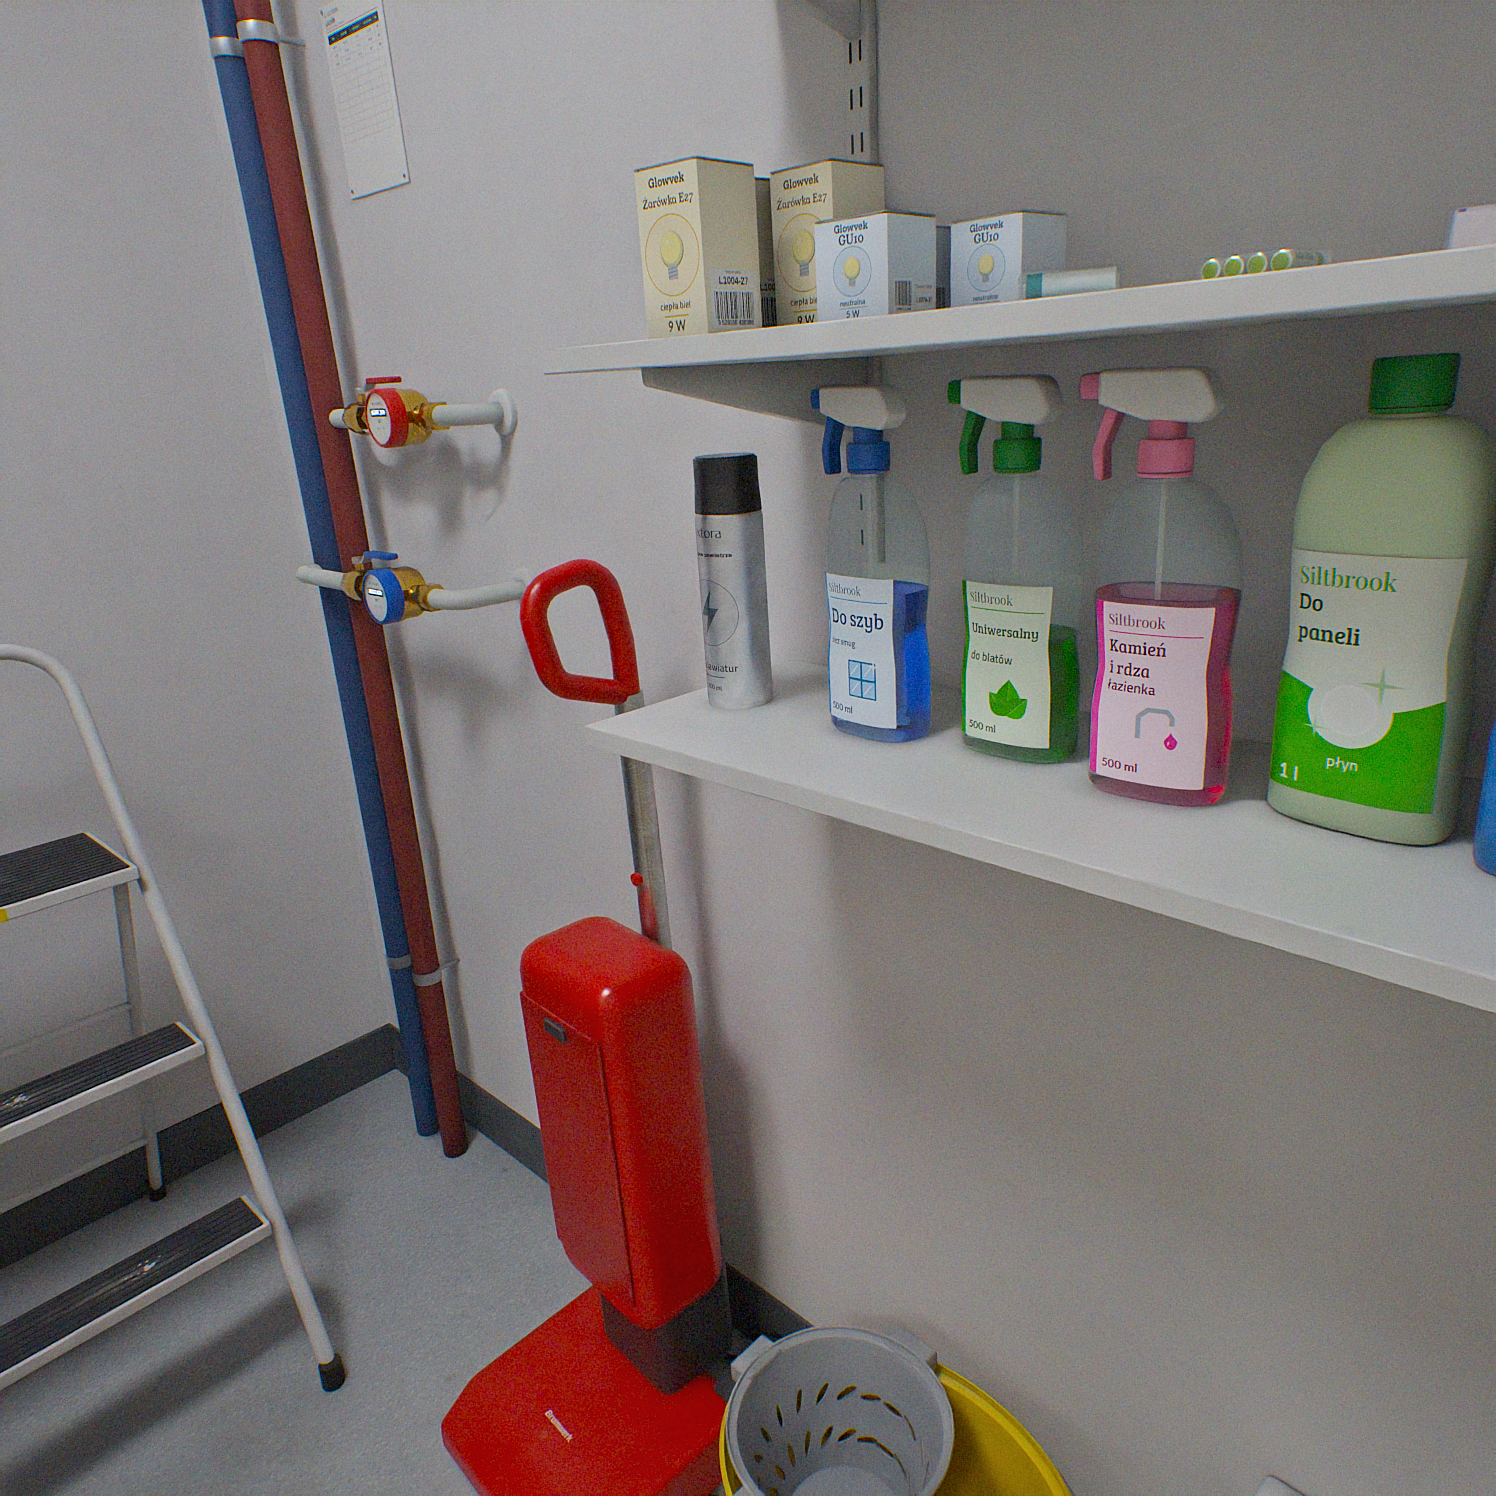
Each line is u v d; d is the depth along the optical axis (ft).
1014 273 2.422
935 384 3.113
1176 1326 3.402
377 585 4.739
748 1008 4.487
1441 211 2.225
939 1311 4.152
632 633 3.971
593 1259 4.396
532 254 4.185
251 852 6.381
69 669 5.577
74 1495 4.639
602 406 4.135
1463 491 1.882
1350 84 2.276
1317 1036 2.842
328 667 6.439
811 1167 4.471
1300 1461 3.225
